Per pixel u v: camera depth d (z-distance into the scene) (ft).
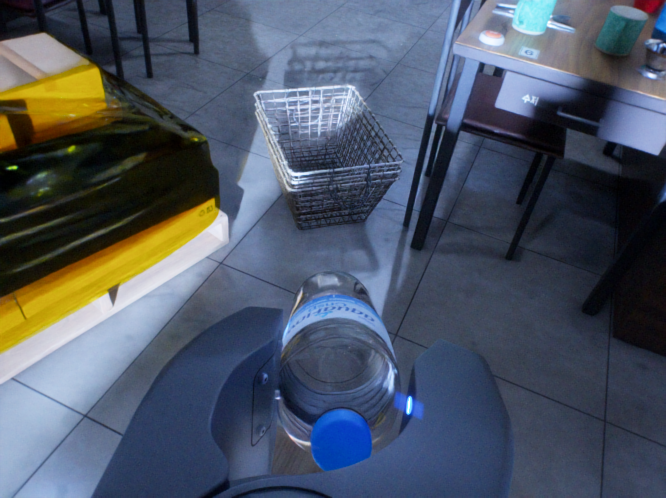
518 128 5.097
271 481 0.332
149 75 8.082
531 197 5.394
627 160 7.510
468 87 4.561
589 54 4.375
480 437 0.388
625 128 4.148
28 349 4.433
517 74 4.236
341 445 0.503
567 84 4.108
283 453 1.662
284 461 1.644
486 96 5.518
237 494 0.321
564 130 5.184
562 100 4.215
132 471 0.330
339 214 5.957
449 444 0.376
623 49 4.352
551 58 4.227
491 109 5.320
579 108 4.199
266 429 0.541
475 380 0.472
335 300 0.759
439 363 0.491
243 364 0.449
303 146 6.733
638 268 5.349
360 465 0.350
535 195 5.363
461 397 0.437
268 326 0.521
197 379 0.413
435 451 0.367
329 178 5.284
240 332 0.500
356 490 0.332
